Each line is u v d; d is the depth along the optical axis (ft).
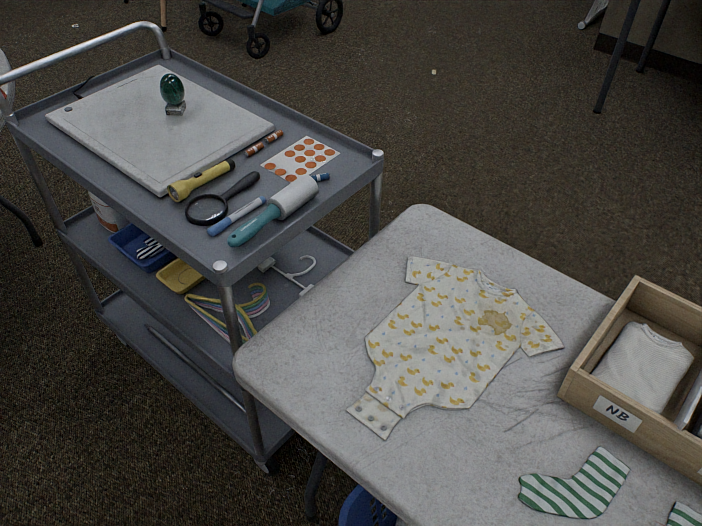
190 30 12.012
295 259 5.202
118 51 11.363
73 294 7.065
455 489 2.982
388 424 3.224
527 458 3.099
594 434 3.197
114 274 5.064
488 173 8.760
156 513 5.275
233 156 4.334
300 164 4.268
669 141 9.366
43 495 5.381
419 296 3.858
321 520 5.241
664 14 10.113
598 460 3.068
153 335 5.988
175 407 6.016
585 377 3.123
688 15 10.171
